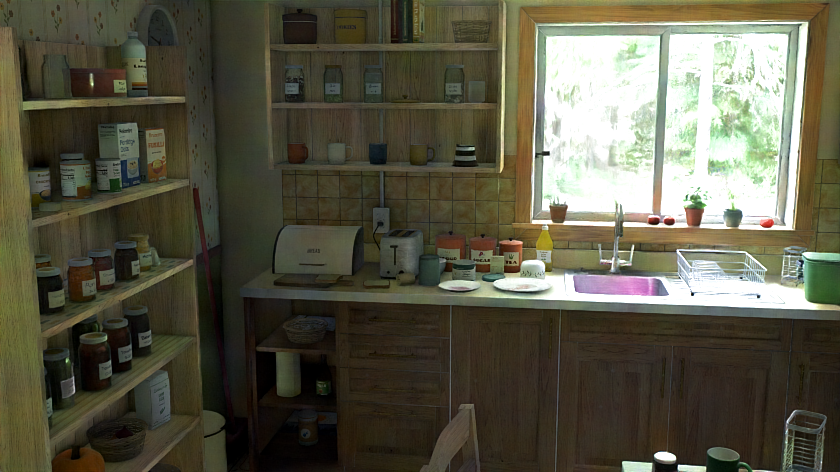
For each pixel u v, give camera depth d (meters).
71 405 2.506
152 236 3.159
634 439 3.477
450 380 3.577
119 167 2.677
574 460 3.534
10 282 2.162
